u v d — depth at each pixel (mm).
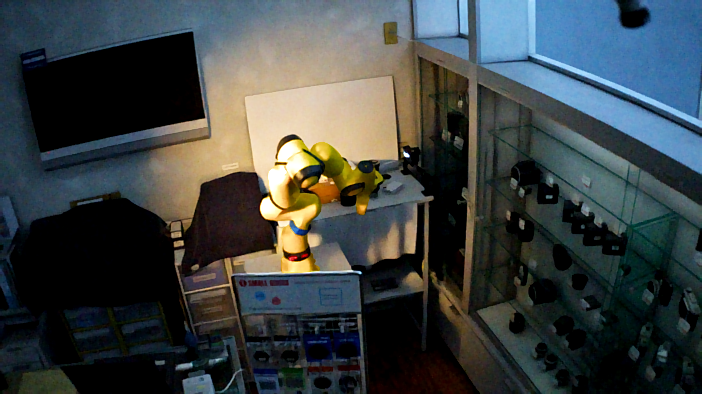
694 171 1196
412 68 2962
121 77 2470
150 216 2703
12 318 2892
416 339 3420
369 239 2784
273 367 1873
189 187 2913
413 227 2845
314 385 1859
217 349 2064
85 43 2434
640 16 603
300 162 1993
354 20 2764
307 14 2687
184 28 2551
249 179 2852
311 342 1762
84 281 2564
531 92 1918
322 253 2615
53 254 2485
